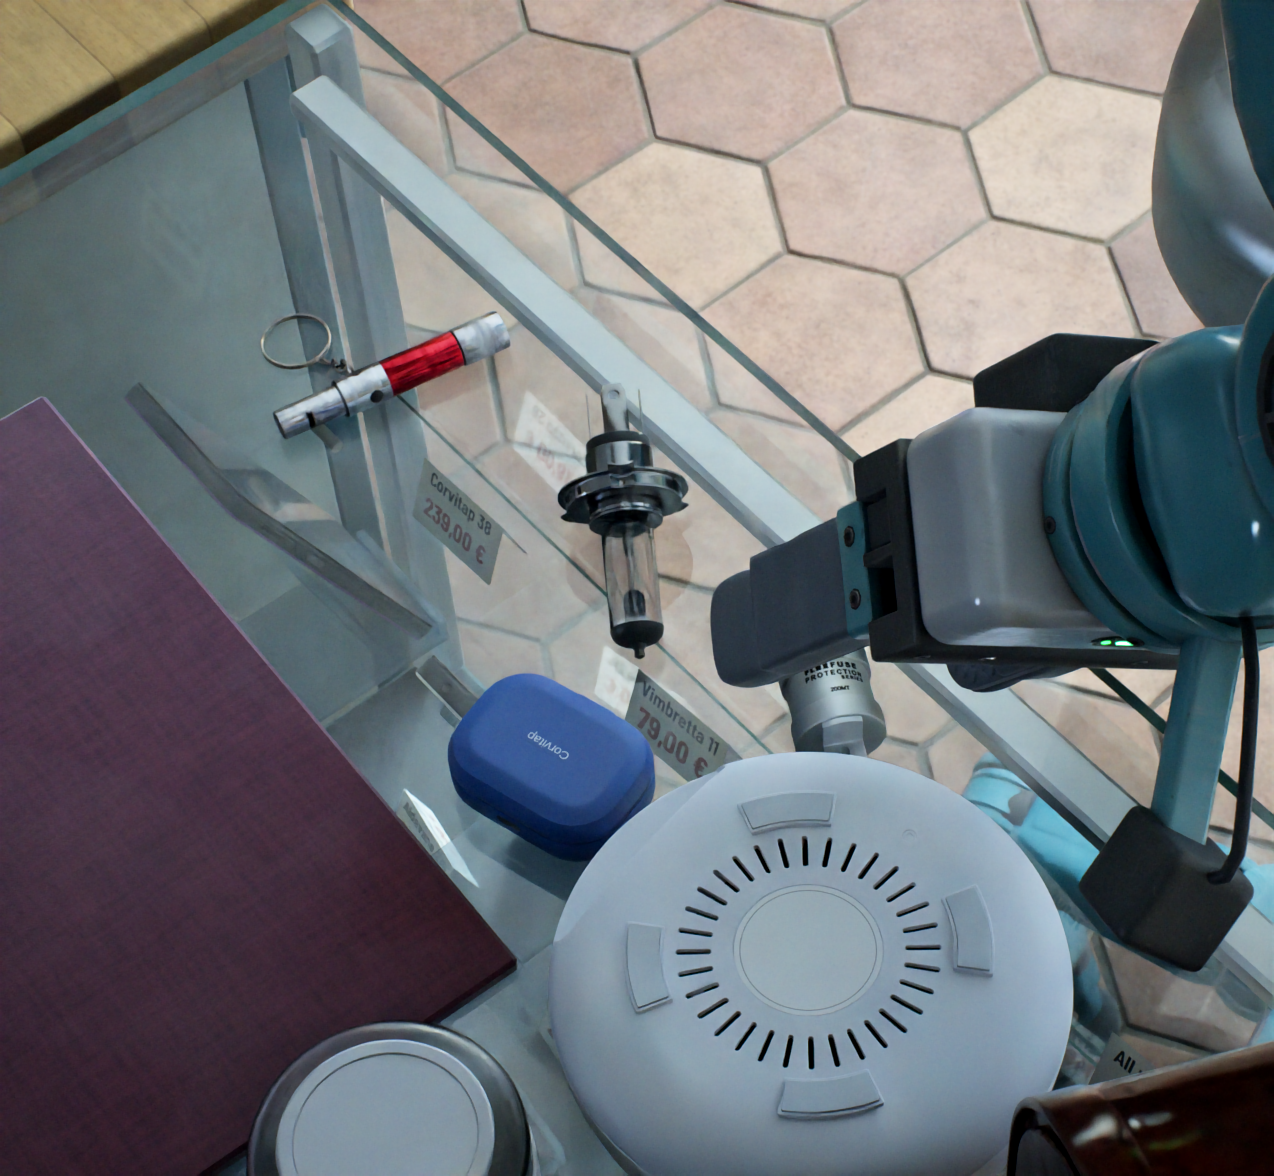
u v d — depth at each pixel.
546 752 0.943
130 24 1.170
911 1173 0.828
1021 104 2.421
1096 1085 0.698
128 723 0.981
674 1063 0.843
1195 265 1.066
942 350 2.282
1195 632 0.657
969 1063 0.839
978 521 0.671
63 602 1.009
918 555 0.689
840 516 0.723
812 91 2.440
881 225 2.356
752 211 2.370
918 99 2.430
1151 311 2.295
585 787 0.935
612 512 0.992
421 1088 0.858
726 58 2.465
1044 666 0.727
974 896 0.867
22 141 1.144
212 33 1.174
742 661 0.771
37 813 0.963
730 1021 0.868
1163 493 0.640
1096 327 2.288
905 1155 0.827
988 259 2.331
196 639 0.998
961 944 0.858
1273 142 0.605
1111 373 0.671
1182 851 0.644
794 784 0.894
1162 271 2.316
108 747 0.976
